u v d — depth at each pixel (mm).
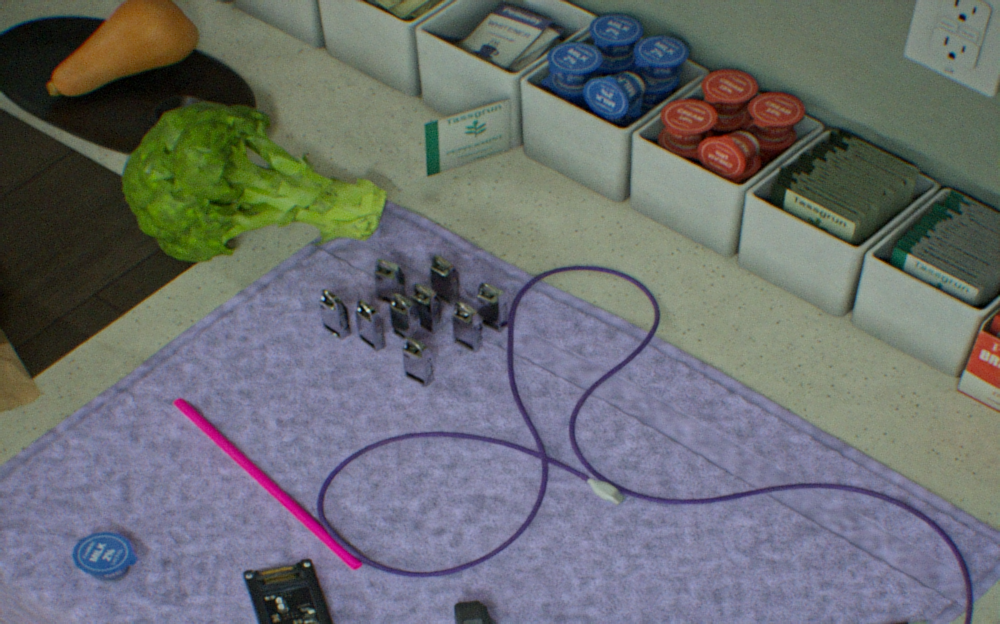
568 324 1556
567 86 1559
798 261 1532
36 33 1720
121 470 1484
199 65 1697
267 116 1539
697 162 1556
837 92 1519
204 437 1500
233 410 1513
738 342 1552
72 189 1633
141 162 1511
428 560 1444
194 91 1685
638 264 1592
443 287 1546
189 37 1660
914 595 1429
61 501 1470
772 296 1576
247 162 1519
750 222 1529
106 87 1689
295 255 1592
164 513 1464
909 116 1490
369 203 1553
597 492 1465
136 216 1617
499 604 1425
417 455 1491
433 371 1514
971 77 1406
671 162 1531
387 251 1594
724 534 1456
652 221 1616
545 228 1612
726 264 1593
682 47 1551
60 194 1630
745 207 1518
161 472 1483
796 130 1564
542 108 1576
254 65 1708
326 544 1444
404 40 1617
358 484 1478
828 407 1520
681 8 1551
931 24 1388
